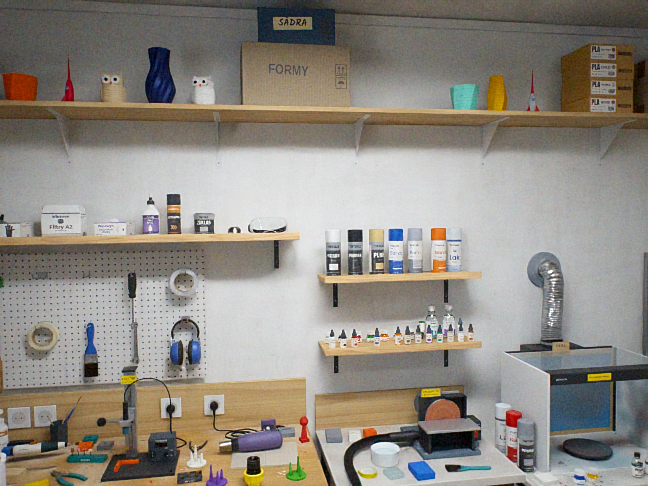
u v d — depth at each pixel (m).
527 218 2.603
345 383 2.493
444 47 2.499
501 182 2.573
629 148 2.674
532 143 2.590
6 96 2.041
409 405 2.525
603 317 2.692
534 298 2.627
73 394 2.280
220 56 2.339
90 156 2.272
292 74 2.122
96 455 2.089
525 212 2.600
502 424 2.337
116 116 2.193
